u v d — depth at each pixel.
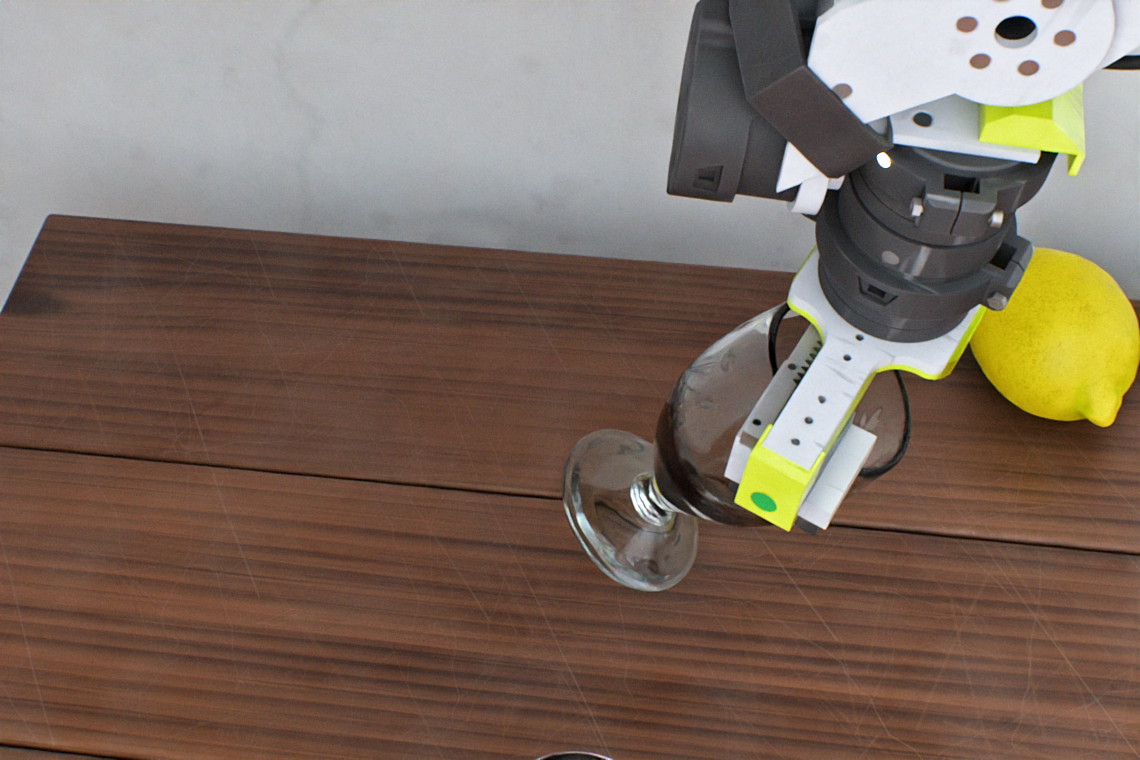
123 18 1.109
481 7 1.065
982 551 0.931
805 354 0.704
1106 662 0.887
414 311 1.050
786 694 0.884
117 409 1.013
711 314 1.039
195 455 0.991
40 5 1.112
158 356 1.037
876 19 0.570
